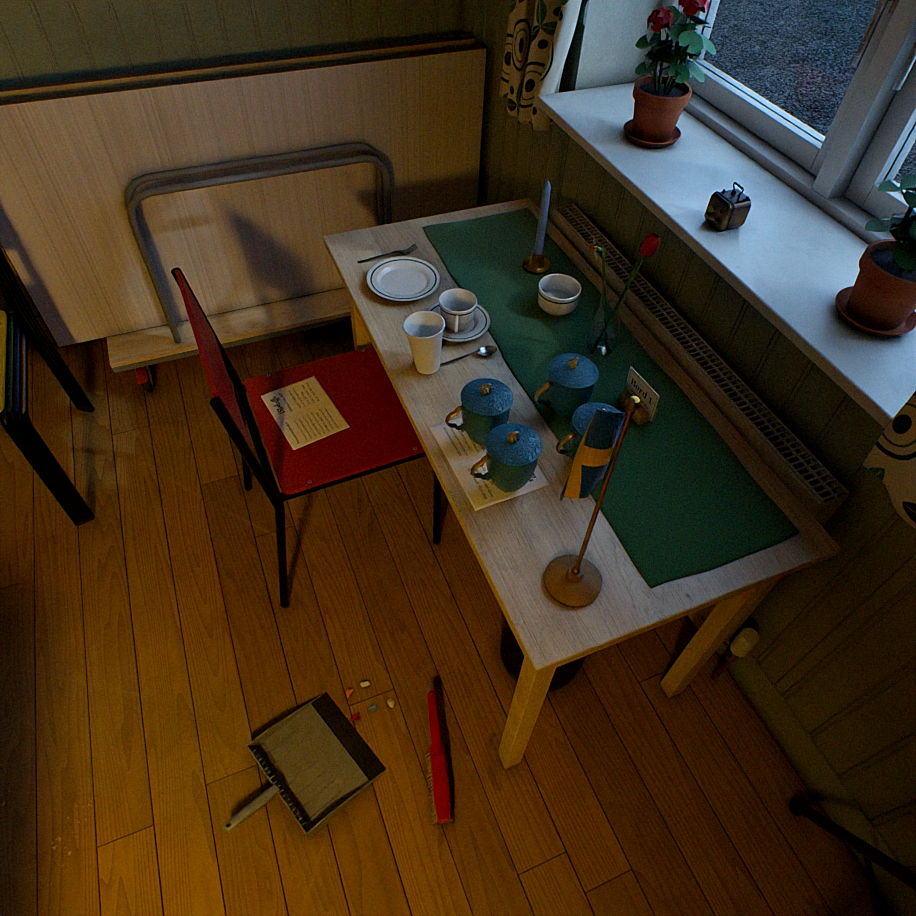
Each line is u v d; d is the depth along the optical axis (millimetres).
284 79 1868
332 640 1752
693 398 1338
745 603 1295
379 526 1985
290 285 2361
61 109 1719
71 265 2018
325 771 1544
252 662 1707
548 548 1101
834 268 1219
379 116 2045
